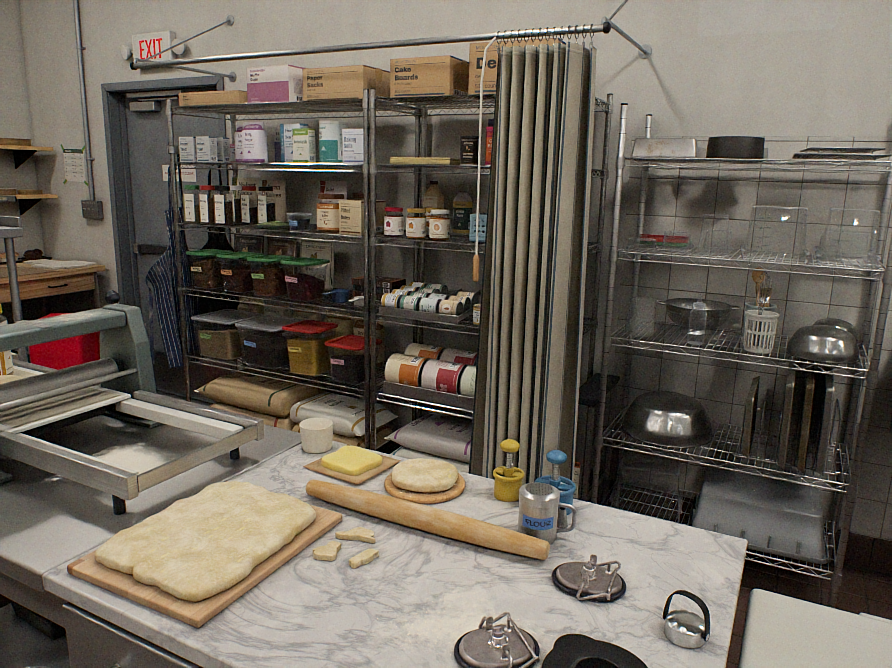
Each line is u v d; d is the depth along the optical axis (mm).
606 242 3008
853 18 2430
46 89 4577
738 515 2550
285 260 3289
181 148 3423
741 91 2646
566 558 1164
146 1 4001
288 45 3591
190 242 4358
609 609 1027
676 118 2775
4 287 4028
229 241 4036
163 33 3919
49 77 4540
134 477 1221
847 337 2297
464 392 2893
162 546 1097
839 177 2548
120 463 1495
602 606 1034
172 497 1347
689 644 941
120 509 1271
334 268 3730
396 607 1021
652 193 2877
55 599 1223
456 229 3123
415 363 3015
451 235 3157
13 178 4668
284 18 3570
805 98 2549
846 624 1054
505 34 2373
